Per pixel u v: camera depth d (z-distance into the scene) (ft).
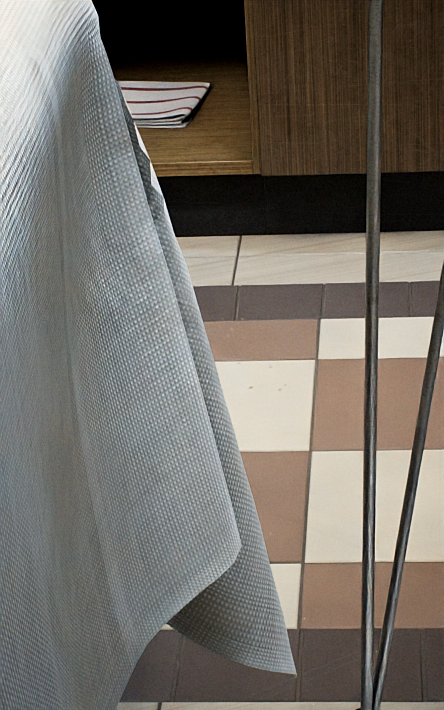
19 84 1.520
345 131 7.169
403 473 5.806
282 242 7.551
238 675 4.900
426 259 7.307
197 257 7.473
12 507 1.289
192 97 7.921
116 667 1.823
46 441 1.490
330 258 7.372
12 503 1.290
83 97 1.788
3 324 1.318
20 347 1.373
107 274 1.842
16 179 1.426
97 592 1.782
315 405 6.255
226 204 7.583
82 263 1.775
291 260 7.377
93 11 1.830
